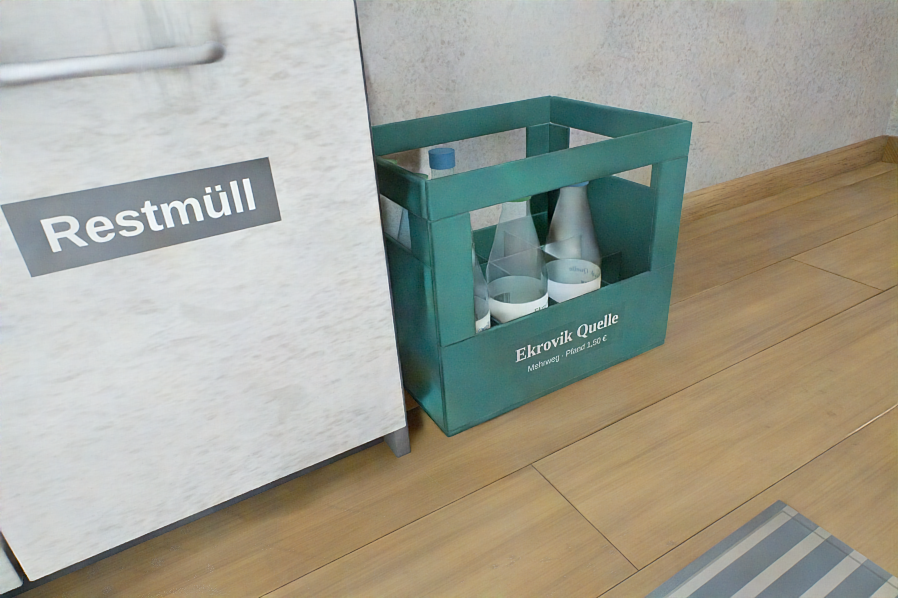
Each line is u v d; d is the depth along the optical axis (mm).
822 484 534
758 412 623
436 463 584
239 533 523
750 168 1130
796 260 929
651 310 704
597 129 732
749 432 597
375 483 566
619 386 675
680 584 451
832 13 1077
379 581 473
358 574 479
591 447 591
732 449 578
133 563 502
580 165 562
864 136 1286
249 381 455
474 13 734
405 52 709
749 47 1003
